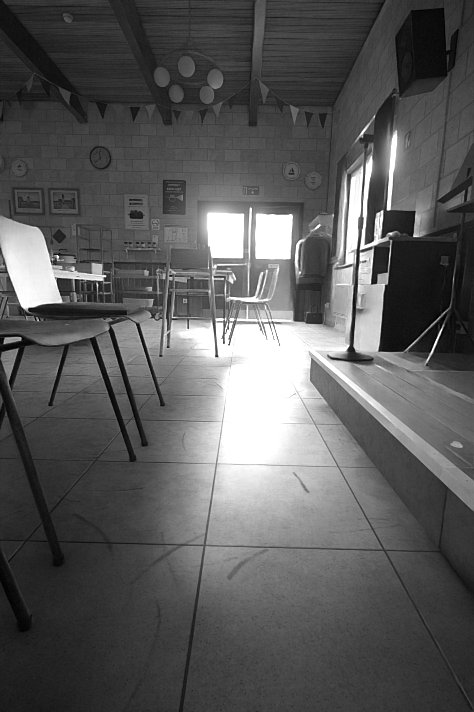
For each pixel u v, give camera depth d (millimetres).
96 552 805
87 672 553
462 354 2328
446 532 802
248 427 1562
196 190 6827
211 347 3726
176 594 698
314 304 7155
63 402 1848
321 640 612
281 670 563
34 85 6103
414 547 842
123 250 7028
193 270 3470
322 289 7042
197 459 1257
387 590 719
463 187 1854
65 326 1009
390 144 3784
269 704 516
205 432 1497
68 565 765
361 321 3133
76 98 6213
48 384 2181
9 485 1068
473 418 1117
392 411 1167
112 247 6951
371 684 545
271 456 1292
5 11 4342
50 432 1463
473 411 1184
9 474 1130
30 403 1820
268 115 6594
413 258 2603
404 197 3564
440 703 522
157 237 6978
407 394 1369
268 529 895
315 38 4824
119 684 538
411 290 2641
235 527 900
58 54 5268
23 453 736
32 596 687
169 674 553
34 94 6382
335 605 682
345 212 5822
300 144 6671
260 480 1126
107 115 6624
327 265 6629
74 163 6770
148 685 537
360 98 5003
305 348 3794
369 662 578
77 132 6679
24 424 1542
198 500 1012
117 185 6827
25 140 6712
